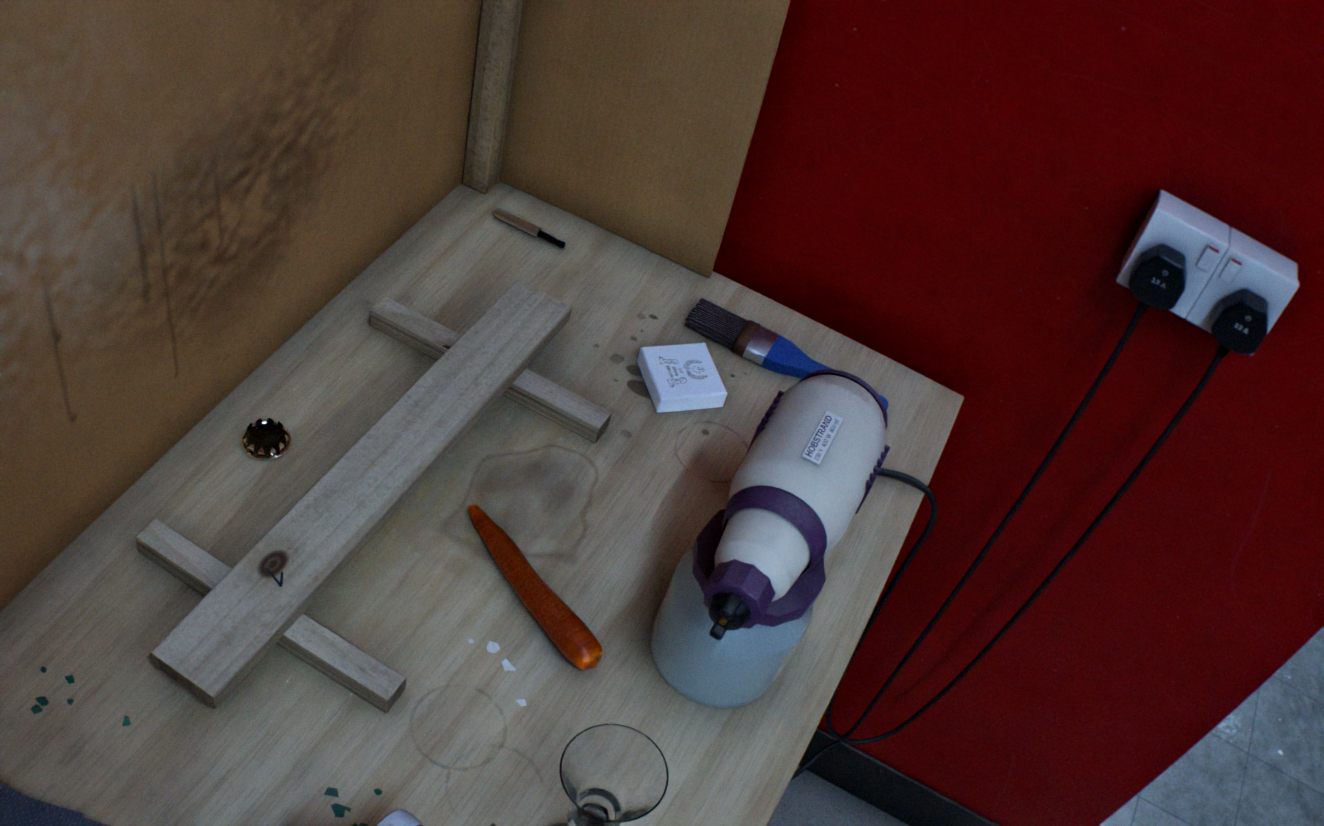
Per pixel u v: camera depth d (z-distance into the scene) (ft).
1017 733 4.592
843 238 3.713
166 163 2.676
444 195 4.115
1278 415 3.088
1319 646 6.167
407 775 2.712
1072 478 3.711
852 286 3.805
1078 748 4.428
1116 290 3.219
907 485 3.406
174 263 2.899
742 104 3.457
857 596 3.129
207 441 3.337
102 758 2.673
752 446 2.667
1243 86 2.623
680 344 3.731
